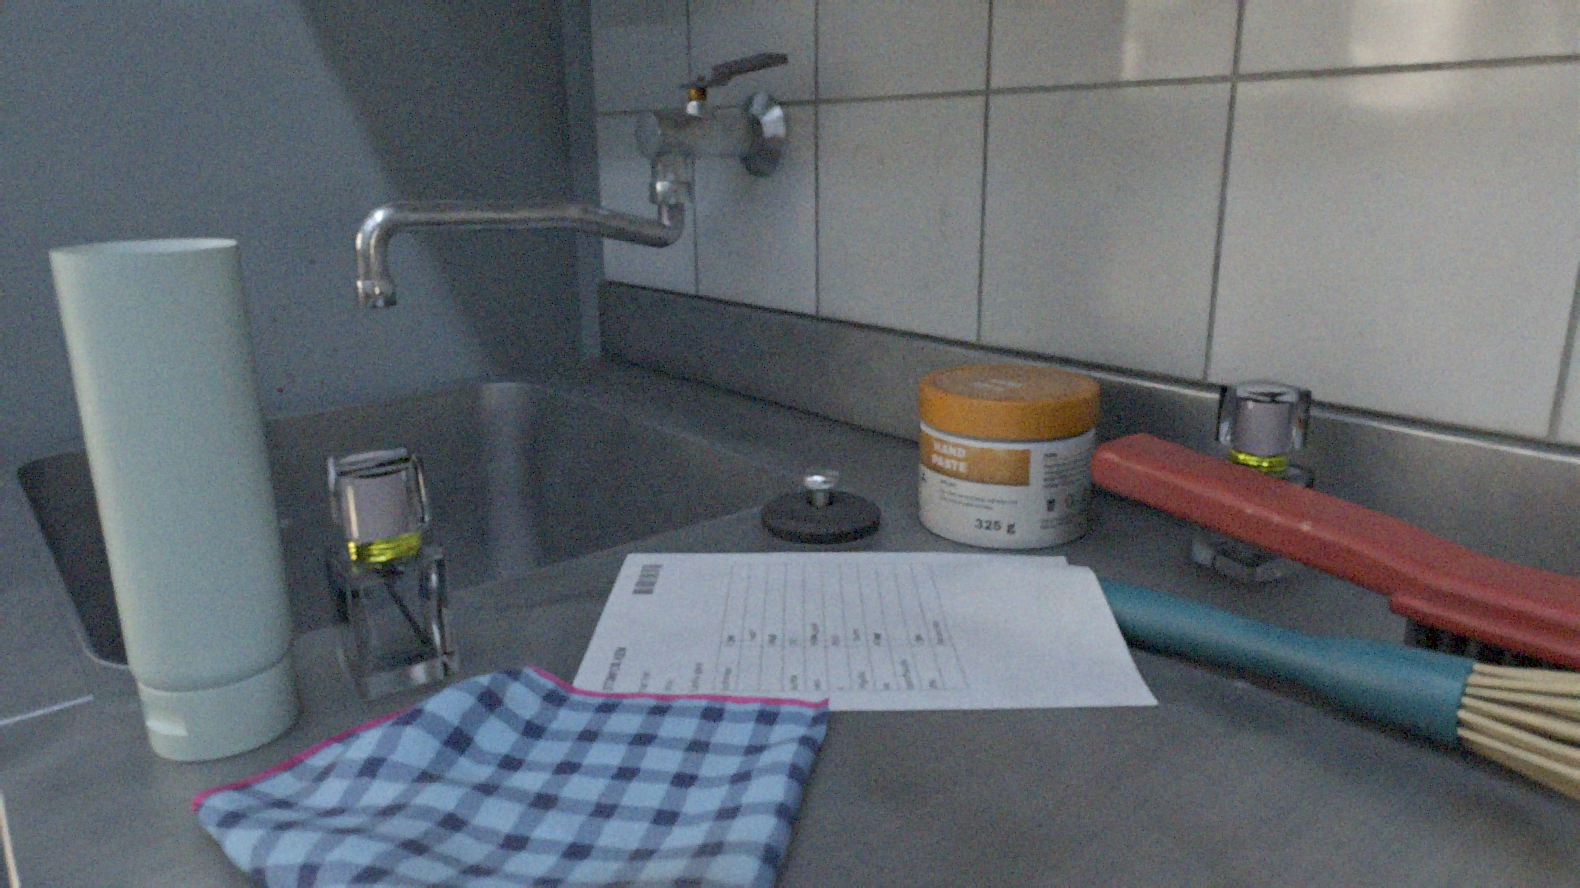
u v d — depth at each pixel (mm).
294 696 368
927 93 654
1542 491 430
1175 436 554
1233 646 383
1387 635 424
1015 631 426
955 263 661
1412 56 447
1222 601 457
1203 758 341
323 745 352
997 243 633
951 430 514
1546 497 430
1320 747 347
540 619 448
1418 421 477
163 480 319
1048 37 581
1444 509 460
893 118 679
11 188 745
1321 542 403
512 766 339
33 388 777
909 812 315
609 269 984
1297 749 346
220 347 323
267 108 839
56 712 378
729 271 843
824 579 484
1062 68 578
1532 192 423
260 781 330
